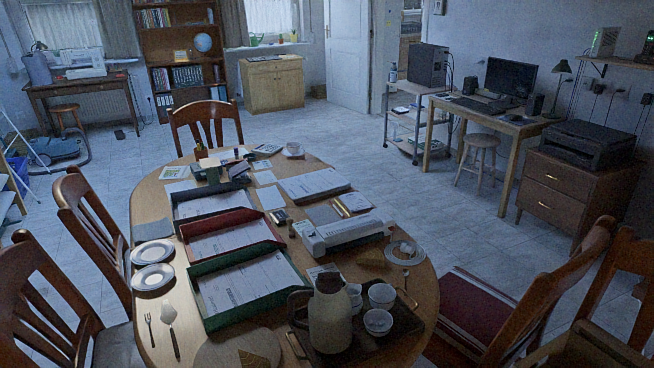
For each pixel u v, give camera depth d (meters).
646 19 2.293
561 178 2.441
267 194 1.827
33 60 4.111
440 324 1.439
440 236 2.784
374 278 1.292
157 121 5.400
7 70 4.590
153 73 4.996
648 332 1.141
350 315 0.991
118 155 4.334
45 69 4.206
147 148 4.497
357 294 1.169
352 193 1.795
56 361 1.175
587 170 2.310
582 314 1.265
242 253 1.357
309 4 5.738
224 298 1.199
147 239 1.523
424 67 3.674
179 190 1.885
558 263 2.485
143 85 5.268
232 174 1.921
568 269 1.019
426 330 1.094
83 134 4.249
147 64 4.902
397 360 1.010
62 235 2.944
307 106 5.833
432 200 3.241
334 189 1.808
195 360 1.010
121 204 3.342
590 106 2.694
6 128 4.725
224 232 1.546
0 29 4.392
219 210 1.678
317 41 6.051
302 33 5.958
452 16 3.658
